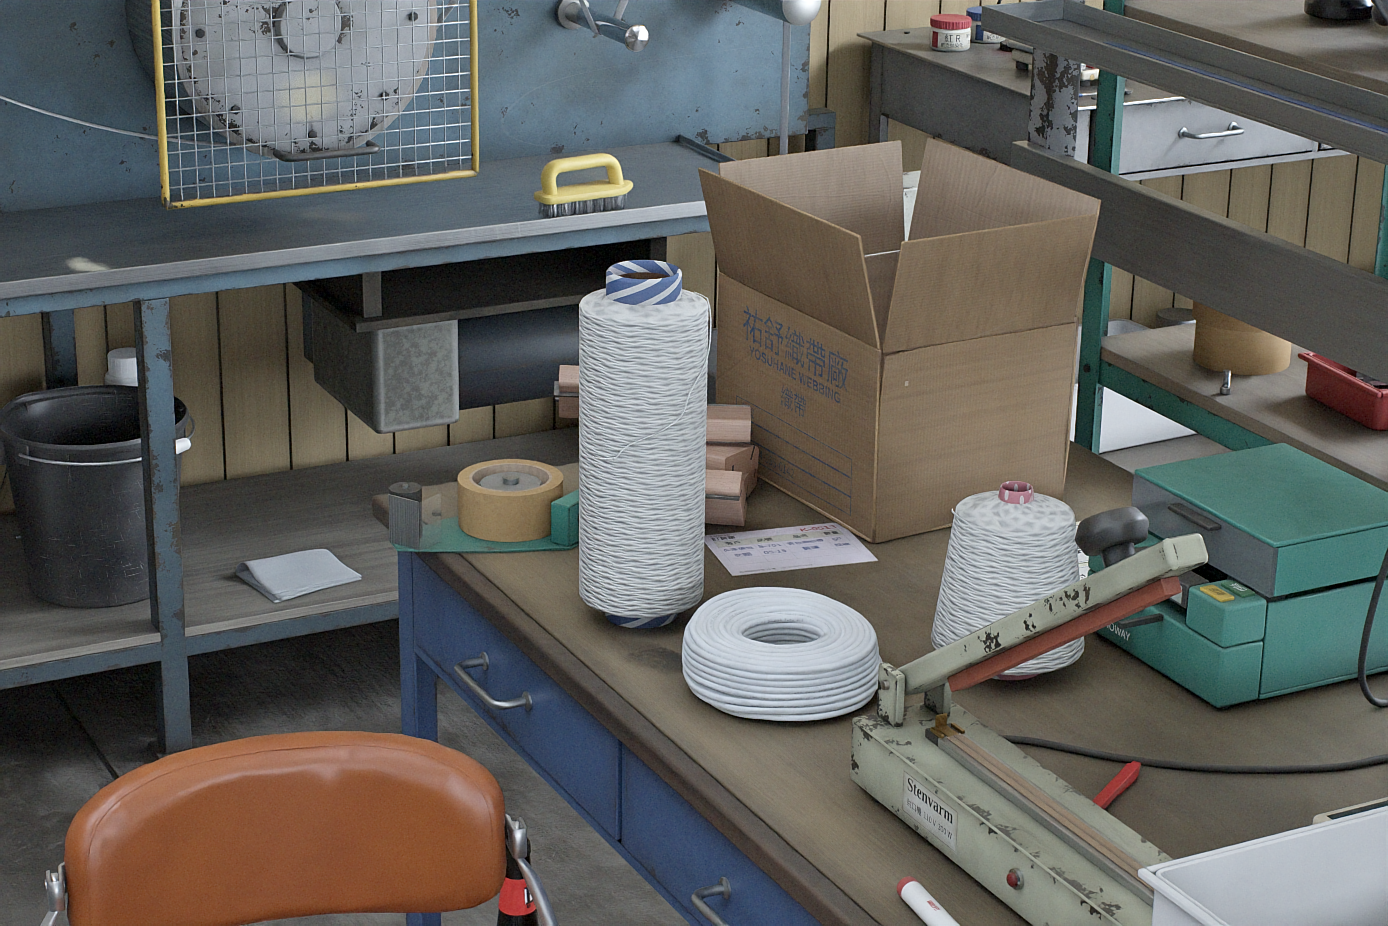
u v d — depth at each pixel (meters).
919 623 2.523
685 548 2.467
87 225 3.991
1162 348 3.051
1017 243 2.653
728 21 4.507
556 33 4.372
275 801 2.129
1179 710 2.356
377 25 3.979
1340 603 2.371
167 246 3.892
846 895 2.047
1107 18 2.877
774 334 2.801
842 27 4.855
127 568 4.015
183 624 3.962
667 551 2.457
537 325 4.322
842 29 4.856
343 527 4.344
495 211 4.098
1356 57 2.683
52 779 3.960
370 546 4.271
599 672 2.411
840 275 2.642
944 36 4.693
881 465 2.678
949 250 2.613
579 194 4.062
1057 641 1.975
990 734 2.163
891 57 4.792
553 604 2.552
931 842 2.104
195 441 4.535
